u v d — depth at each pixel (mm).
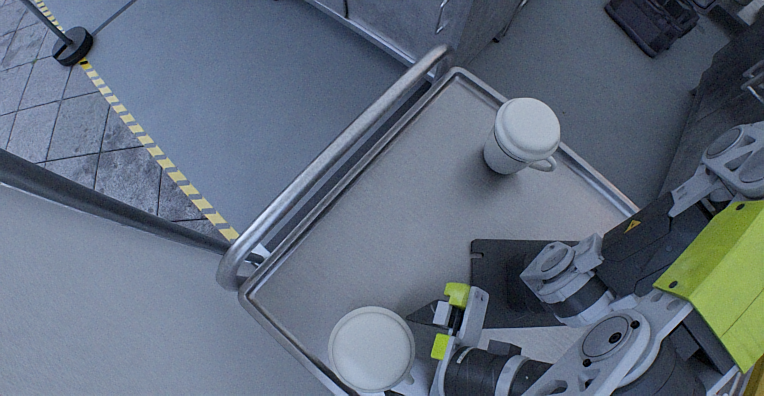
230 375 450
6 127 1491
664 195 246
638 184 1438
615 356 142
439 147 516
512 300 423
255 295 446
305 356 411
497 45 1654
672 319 139
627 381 136
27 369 181
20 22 1756
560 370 171
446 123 529
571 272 301
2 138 1469
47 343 216
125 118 1497
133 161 1432
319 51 1616
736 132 188
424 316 335
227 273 382
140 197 1381
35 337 209
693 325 136
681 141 1371
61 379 203
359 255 466
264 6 1713
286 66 1586
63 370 212
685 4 1499
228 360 483
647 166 1469
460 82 553
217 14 1699
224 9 1710
